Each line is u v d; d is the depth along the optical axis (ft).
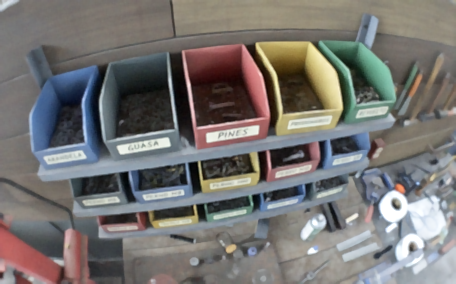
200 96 1.950
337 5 1.761
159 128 1.706
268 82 1.737
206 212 2.412
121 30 1.624
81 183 2.035
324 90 1.825
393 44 2.133
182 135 1.734
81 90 1.840
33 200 2.916
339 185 2.754
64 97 1.837
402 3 1.756
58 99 1.827
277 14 1.774
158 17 1.623
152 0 1.516
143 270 3.039
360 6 1.779
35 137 1.410
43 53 1.528
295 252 3.265
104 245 4.673
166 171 2.161
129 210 2.035
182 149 1.653
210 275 2.949
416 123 3.171
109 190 2.048
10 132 1.975
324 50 1.918
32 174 2.514
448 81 2.578
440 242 2.973
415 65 2.343
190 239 3.356
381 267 2.922
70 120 1.792
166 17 1.638
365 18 1.851
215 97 1.941
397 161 4.397
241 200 2.627
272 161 2.231
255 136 1.672
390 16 1.870
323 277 2.976
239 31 1.860
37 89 1.754
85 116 1.441
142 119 1.790
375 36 2.037
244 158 2.270
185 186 1.953
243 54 1.872
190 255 3.224
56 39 1.505
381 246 3.183
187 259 3.183
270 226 3.554
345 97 1.759
